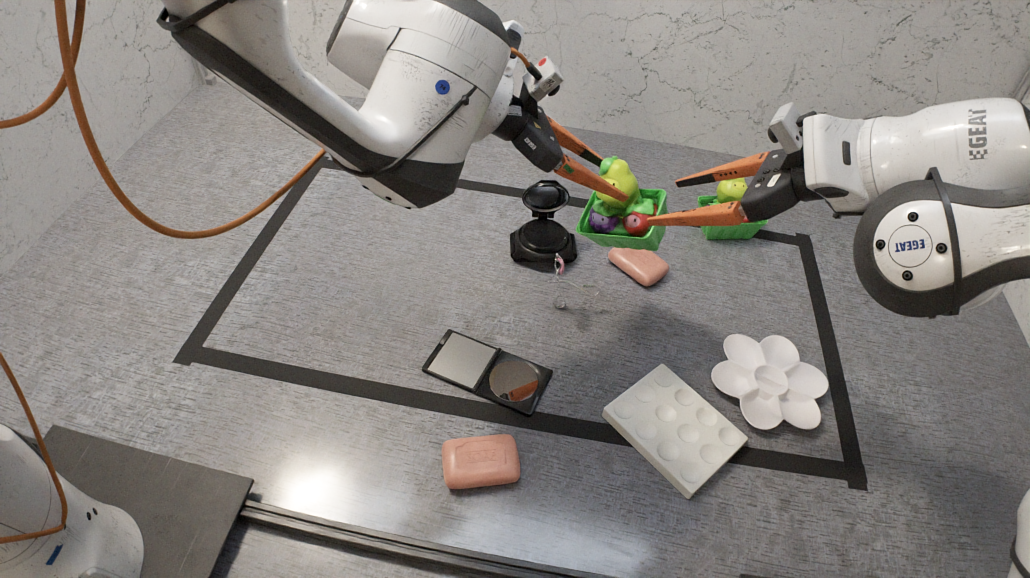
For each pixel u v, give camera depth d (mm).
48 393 734
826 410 806
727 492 715
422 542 631
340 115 402
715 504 703
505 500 692
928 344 905
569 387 808
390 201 490
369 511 671
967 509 707
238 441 716
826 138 472
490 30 450
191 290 879
